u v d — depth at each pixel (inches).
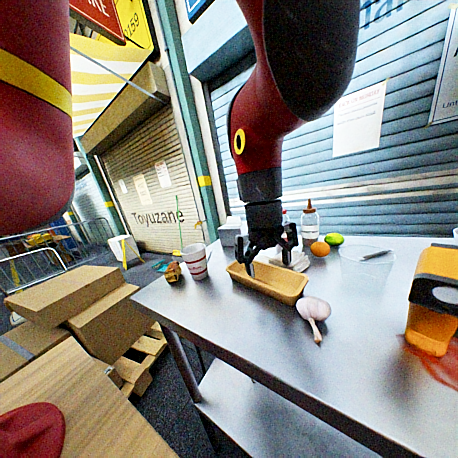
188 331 11.71
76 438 6.96
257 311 12.15
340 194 54.58
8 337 43.02
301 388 7.32
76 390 8.87
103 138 104.45
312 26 3.95
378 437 5.79
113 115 90.06
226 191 78.12
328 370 7.79
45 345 37.90
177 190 98.34
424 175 43.04
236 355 9.29
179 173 92.49
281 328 10.42
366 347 8.47
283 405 21.85
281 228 12.22
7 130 6.34
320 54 4.32
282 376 7.89
